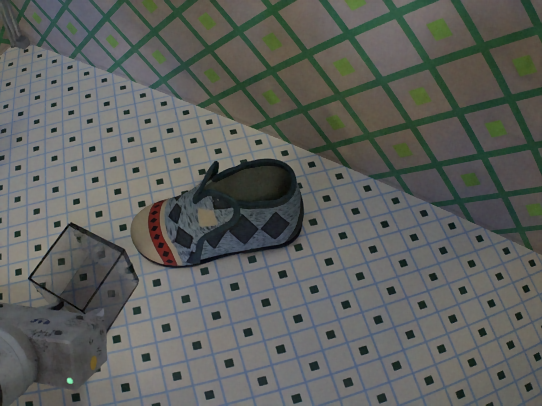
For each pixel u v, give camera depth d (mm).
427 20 434
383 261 578
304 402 486
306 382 498
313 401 486
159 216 562
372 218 613
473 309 539
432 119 522
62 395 486
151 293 558
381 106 548
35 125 712
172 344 523
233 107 686
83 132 700
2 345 330
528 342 511
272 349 520
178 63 672
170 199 576
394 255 582
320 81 568
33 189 643
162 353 517
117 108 727
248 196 601
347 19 483
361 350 517
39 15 749
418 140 556
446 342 518
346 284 562
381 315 539
